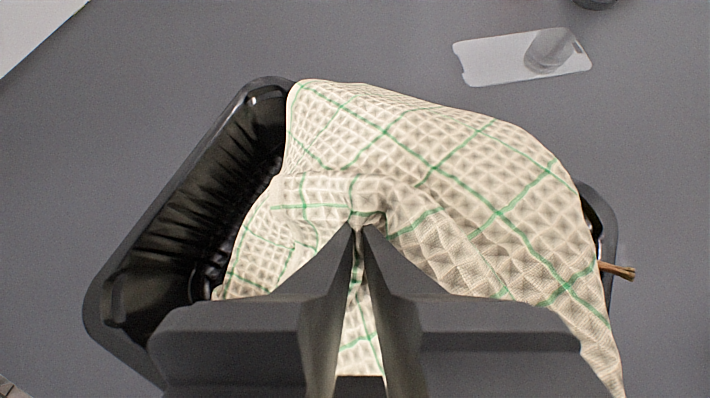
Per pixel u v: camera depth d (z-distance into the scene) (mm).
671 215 198
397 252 90
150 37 310
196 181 170
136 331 136
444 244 99
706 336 169
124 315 139
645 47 260
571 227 111
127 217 224
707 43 257
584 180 213
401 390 66
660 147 219
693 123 226
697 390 159
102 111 271
